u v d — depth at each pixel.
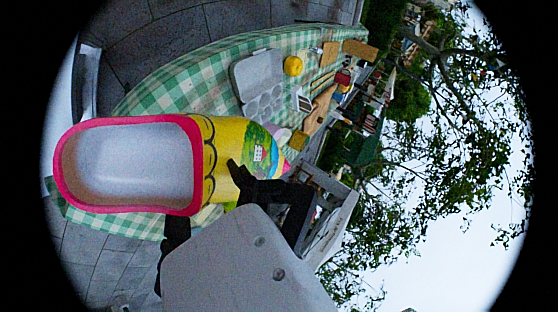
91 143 0.050
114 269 0.442
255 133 0.155
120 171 0.084
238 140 0.137
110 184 0.074
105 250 0.383
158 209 0.093
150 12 0.191
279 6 0.717
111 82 0.250
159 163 0.120
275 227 0.070
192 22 0.413
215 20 0.504
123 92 0.341
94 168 0.057
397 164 6.166
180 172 0.141
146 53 0.334
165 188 0.126
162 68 0.179
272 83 0.341
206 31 0.521
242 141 0.141
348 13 1.472
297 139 0.732
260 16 0.696
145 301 0.853
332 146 6.433
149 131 0.101
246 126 0.146
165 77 0.156
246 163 0.152
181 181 0.143
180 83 0.172
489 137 1.201
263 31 0.299
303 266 0.057
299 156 4.084
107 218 0.118
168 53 0.440
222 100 0.275
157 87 0.142
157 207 0.093
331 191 4.856
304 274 0.050
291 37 0.303
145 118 0.070
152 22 0.242
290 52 0.346
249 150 0.151
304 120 0.744
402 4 1.124
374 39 2.225
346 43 0.565
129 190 0.090
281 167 0.198
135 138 0.092
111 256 0.435
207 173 0.107
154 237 0.256
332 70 0.685
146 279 0.880
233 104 0.310
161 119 0.079
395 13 1.360
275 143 0.185
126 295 0.519
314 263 2.921
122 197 0.077
